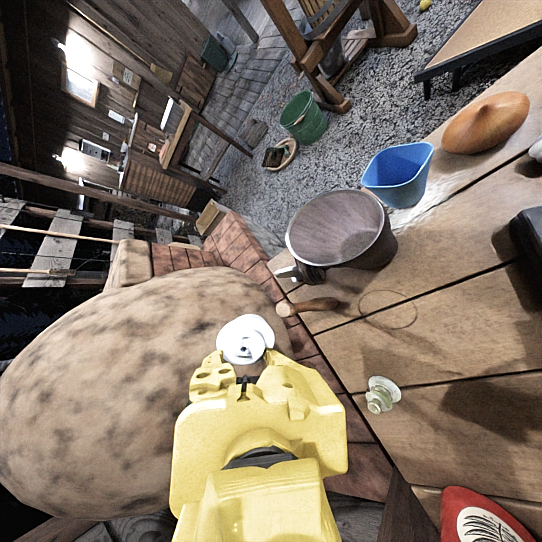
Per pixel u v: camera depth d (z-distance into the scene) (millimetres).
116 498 310
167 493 336
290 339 518
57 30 2510
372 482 343
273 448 58
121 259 592
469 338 212
